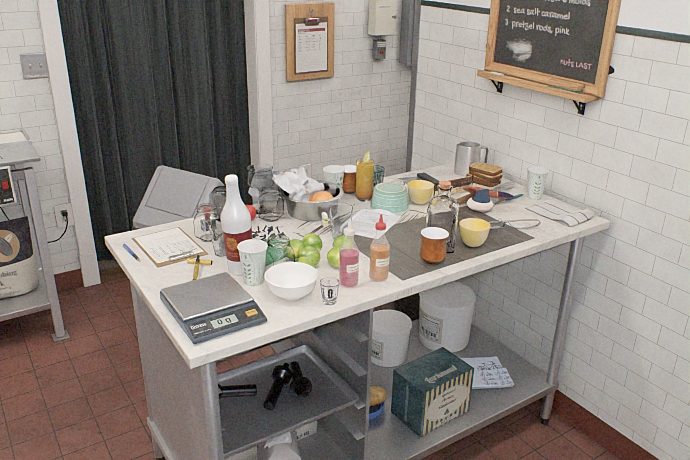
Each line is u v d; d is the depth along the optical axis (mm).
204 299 1582
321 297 1673
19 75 2952
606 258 2248
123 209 3671
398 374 2209
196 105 3721
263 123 3730
